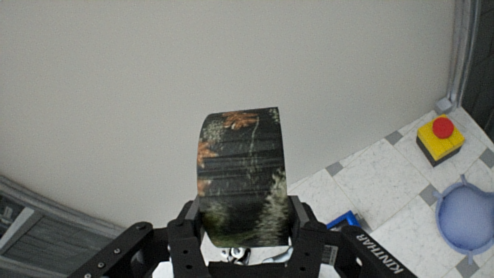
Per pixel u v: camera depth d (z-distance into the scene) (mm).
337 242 102
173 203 499
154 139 340
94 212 482
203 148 132
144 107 292
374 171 431
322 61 287
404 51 289
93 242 986
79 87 245
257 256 473
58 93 242
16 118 248
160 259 104
